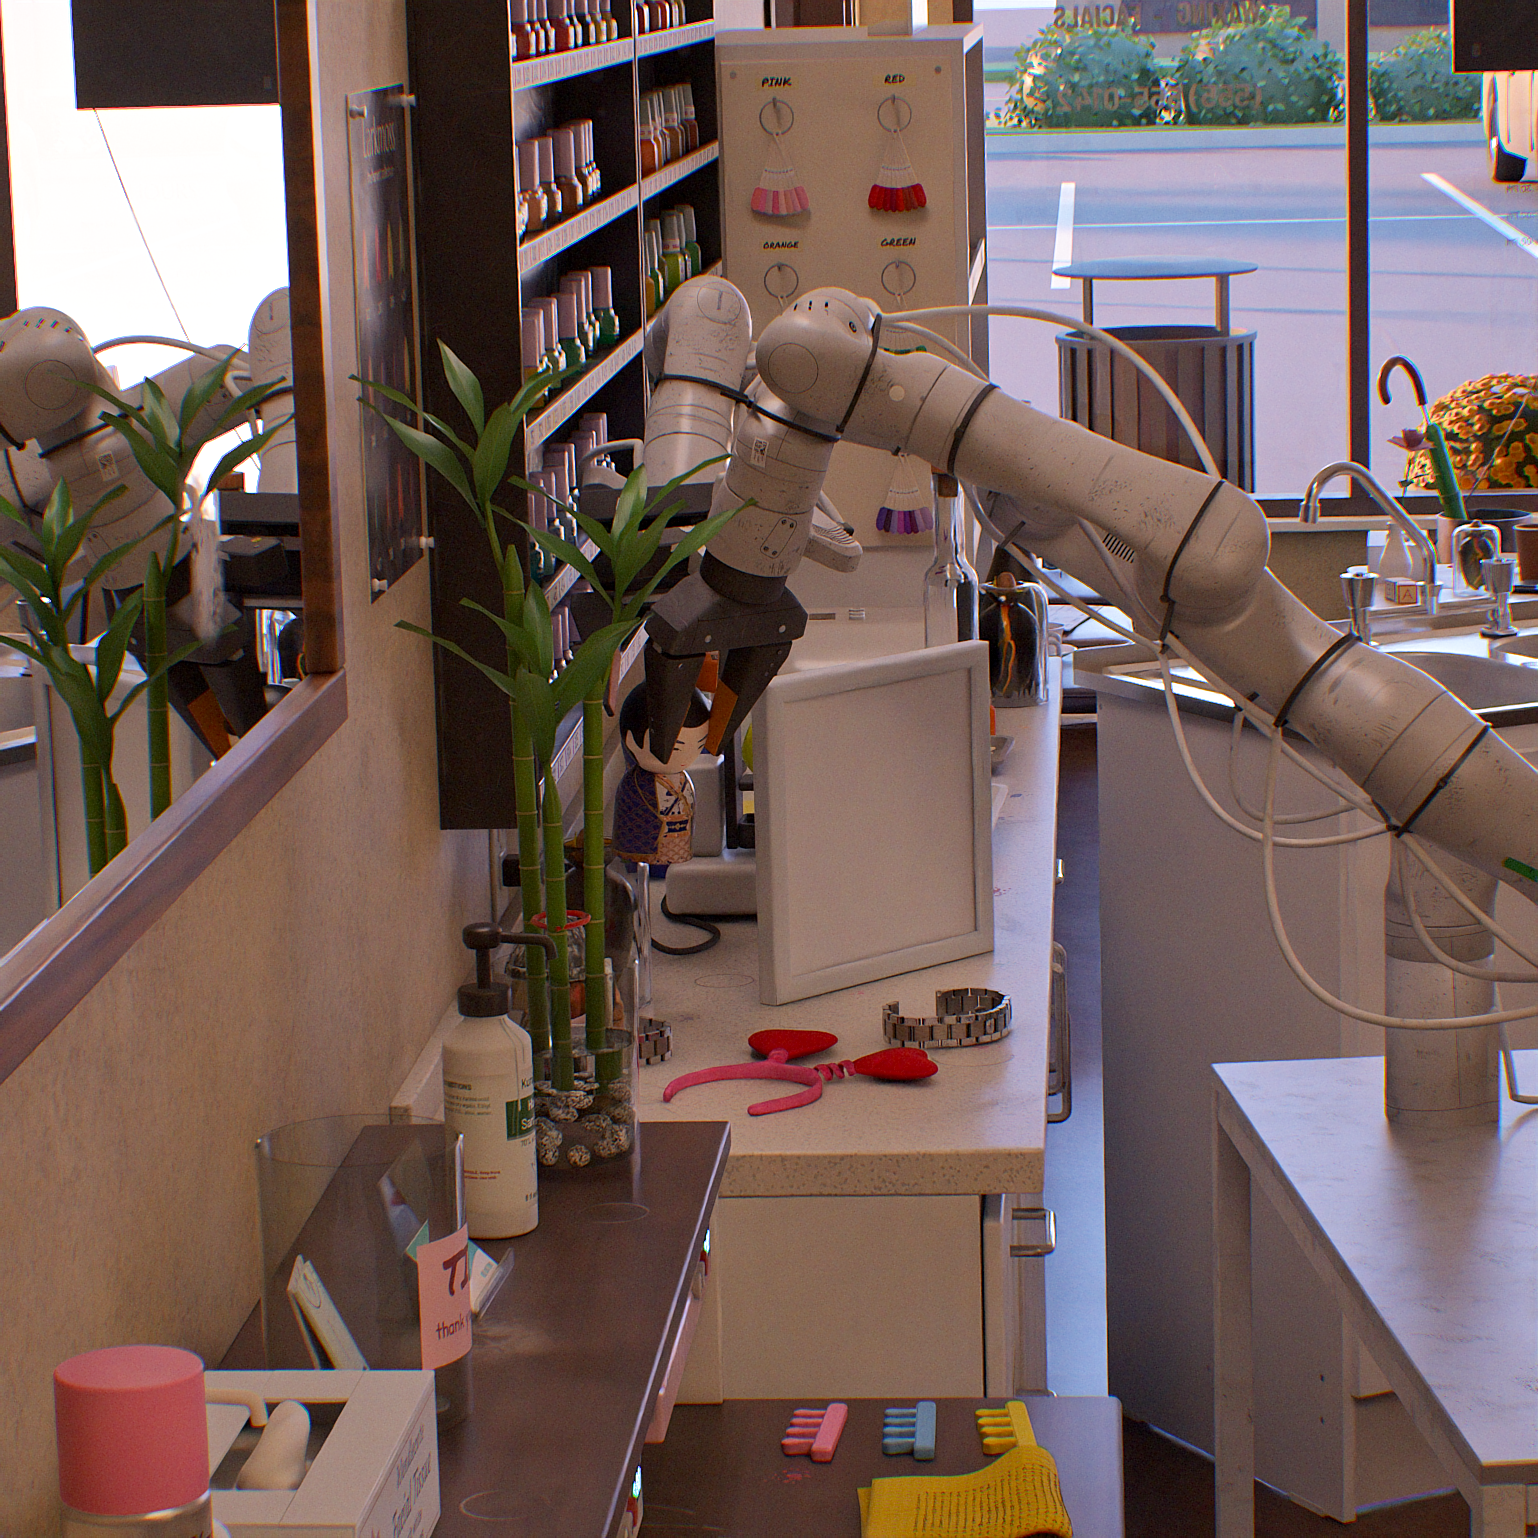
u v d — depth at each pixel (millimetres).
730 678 3461
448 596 3395
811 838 3598
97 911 2157
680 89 5015
